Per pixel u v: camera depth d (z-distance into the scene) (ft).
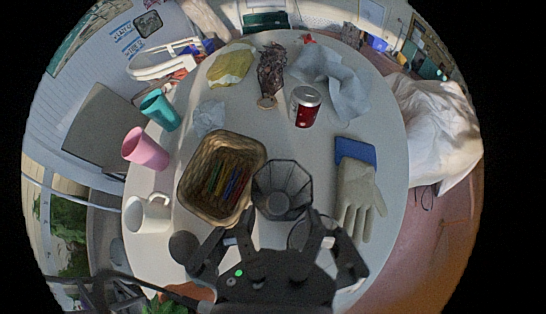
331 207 0.882
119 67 1.884
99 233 1.881
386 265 2.223
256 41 1.702
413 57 3.007
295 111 0.931
